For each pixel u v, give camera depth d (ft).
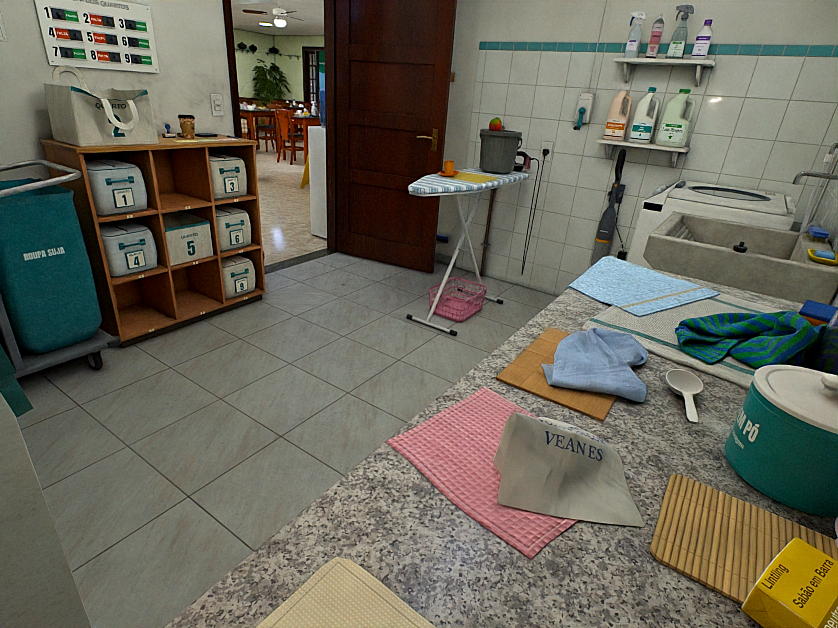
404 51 10.556
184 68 8.555
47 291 6.478
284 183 22.016
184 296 9.496
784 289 5.316
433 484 1.752
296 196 19.666
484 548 1.522
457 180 8.509
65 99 6.495
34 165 7.181
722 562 1.521
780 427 1.736
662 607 1.383
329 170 12.757
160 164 8.636
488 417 2.142
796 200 8.397
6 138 6.824
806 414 1.668
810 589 1.316
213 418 6.516
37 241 6.222
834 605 1.277
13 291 6.166
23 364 6.395
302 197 19.573
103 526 4.859
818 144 8.002
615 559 1.519
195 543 4.756
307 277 11.512
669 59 8.343
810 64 7.752
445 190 7.843
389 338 8.973
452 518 1.621
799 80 7.887
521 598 1.378
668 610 1.376
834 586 1.330
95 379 7.142
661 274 4.164
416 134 11.170
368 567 1.434
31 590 2.270
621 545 1.569
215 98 9.162
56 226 6.351
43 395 6.712
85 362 7.535
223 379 7.375
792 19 7.725
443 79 10.405
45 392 6.776
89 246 7.351
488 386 2.379
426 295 11.007
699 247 5.661
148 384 7.121
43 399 6.632
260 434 6.288
